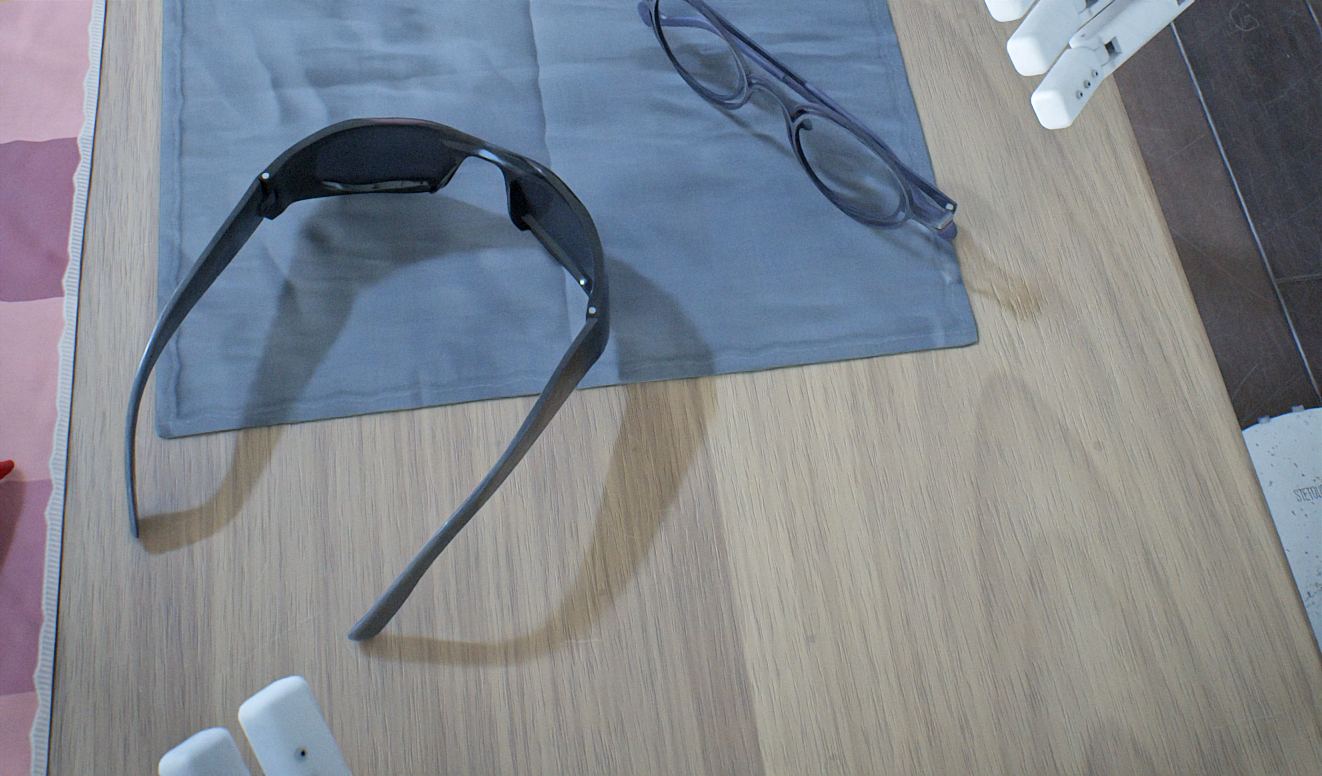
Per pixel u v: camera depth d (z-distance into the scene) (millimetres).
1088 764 545
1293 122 1664
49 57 689
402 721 545
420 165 650
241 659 555
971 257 652
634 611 568
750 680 557
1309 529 1010
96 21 700
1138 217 665
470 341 623
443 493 590
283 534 579
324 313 627
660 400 613
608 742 544
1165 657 566
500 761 539
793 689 555
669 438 604
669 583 574
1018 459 605
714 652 561
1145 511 595
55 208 649
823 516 590
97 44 694
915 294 641
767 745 545
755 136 679
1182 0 674
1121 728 552
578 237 628
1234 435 613
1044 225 661
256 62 691
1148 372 626
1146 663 564
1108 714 554
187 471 591
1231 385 1498
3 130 668
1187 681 562
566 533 583
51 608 561
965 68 704
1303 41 1723
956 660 563
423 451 598
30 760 533
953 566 581
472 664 556
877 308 637
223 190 656
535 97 686
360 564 574
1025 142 683
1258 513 596
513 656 558
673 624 566
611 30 707
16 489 584
